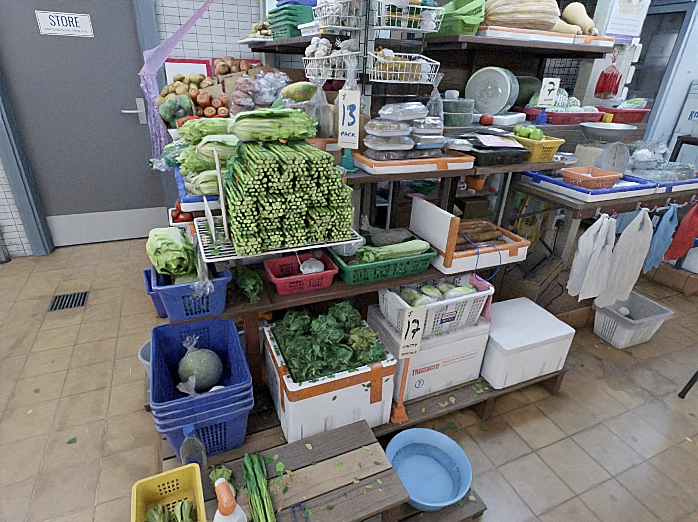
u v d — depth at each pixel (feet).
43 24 8.457
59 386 6.021
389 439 5.395
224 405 4.108
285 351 4.636
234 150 4.520
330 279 4.673
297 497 3.687
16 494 4.526
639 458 5.280
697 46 10.333
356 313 4.822
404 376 4.798
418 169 4.794
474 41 5.548
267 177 3.705
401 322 5.048
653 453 5.359
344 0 4.707
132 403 5.781
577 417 5.873
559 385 6.227
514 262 5.649
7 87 8.653
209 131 4.758
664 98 10.680
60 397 5.829
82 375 6.247
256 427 4.891
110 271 9.299
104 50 9.040
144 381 6.183
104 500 4.504
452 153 5.351
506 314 6.067
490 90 6.167
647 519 4.552
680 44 10.113
